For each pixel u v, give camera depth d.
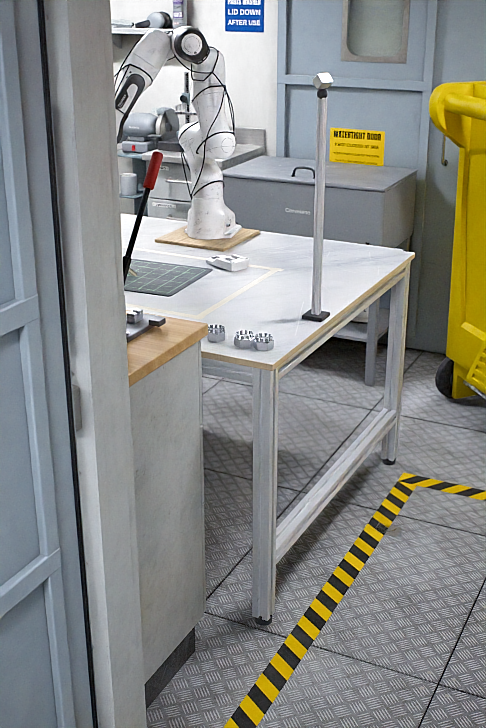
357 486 3.376
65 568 1.648
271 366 2.342
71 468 1.613
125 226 3.593
